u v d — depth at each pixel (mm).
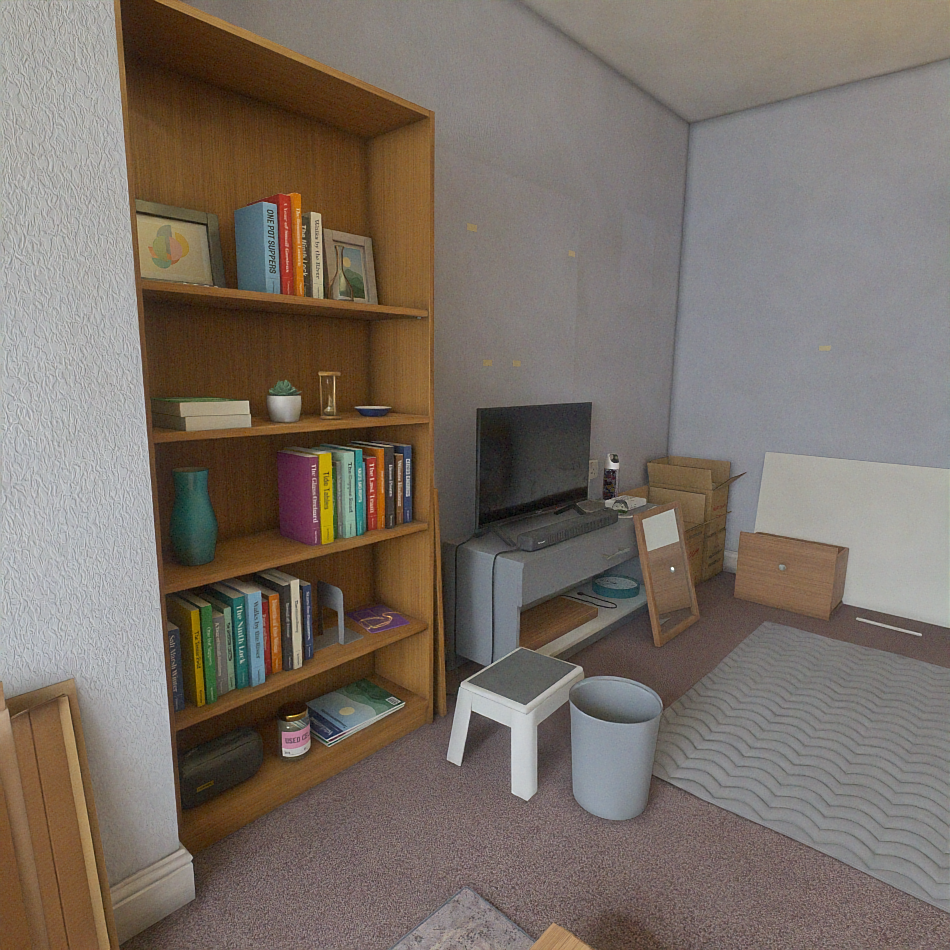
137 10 1186
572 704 1588
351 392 1919
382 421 1683
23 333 993
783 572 2965
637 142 3019
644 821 1570
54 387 1033
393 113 1651
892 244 2861
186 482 1403
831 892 1364
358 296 1847
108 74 1034
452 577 2263
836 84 2907
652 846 1488
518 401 2582
